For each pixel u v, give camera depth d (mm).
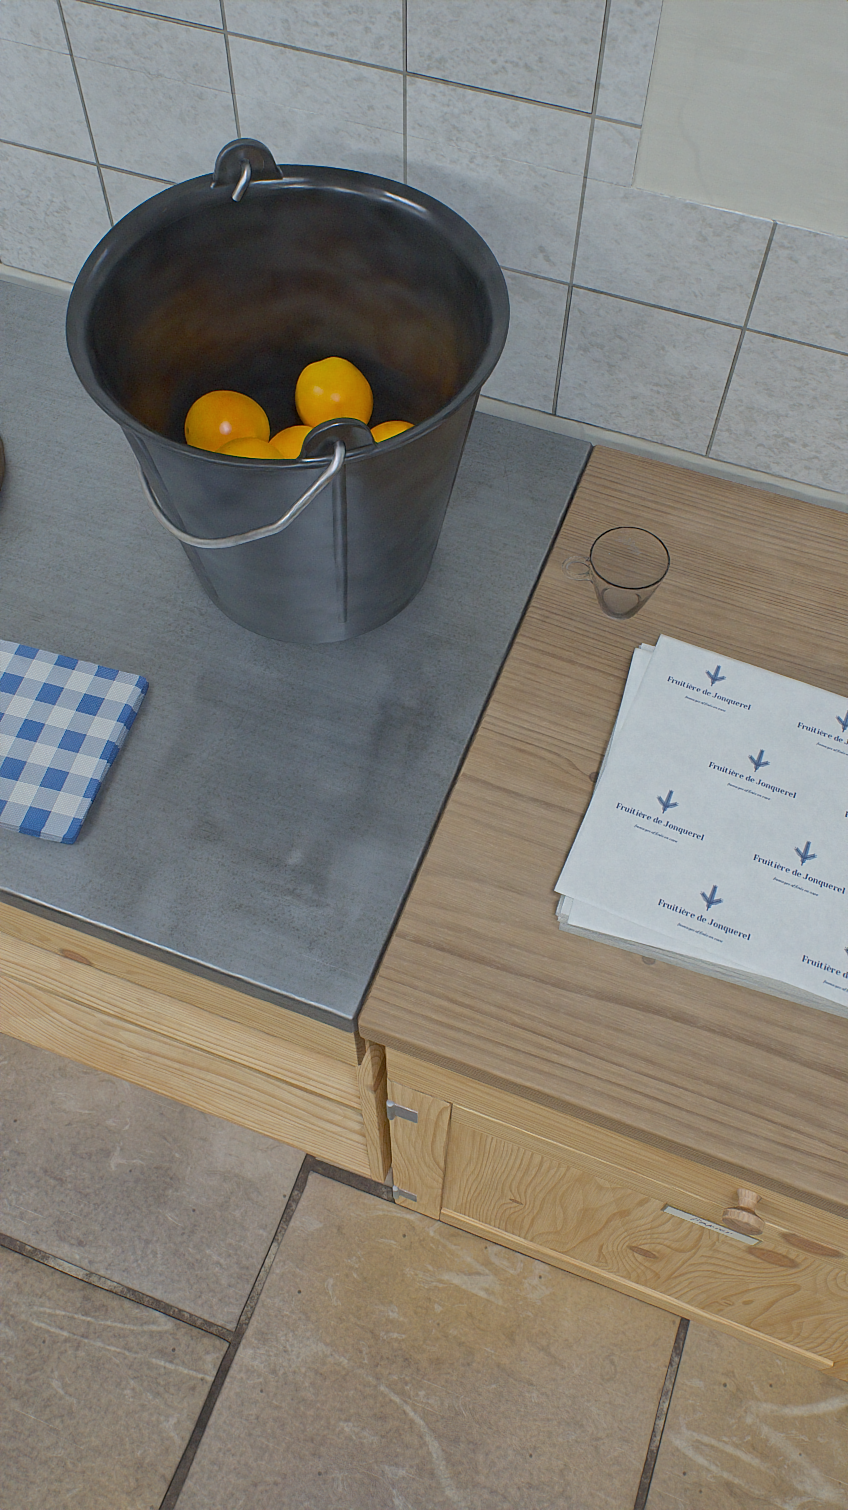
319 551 896
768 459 1118
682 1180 982
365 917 912
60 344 1213
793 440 1090
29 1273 1623
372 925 908
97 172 1123
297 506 793
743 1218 922
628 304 1034
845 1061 860
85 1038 1660
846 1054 862
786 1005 880
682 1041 866
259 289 993
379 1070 1175
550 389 1143
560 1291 1615
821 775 939
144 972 1051
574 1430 1535
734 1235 1064
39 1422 1536
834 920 880
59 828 935
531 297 1064
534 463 1138
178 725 994
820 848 908
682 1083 851
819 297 964
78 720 983
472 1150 1193
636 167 933
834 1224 931
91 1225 1653
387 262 961
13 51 1046
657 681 981
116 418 800
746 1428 1537
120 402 900
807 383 1035
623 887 892
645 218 962
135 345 935
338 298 1003
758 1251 1116
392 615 1042
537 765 977
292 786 966
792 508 1112
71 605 1053
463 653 1031
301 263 982
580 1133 976
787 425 1079
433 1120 1118
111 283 891
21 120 1105
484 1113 1032
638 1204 1132
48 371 1194
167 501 895
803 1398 1554
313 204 943
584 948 900
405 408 1050
